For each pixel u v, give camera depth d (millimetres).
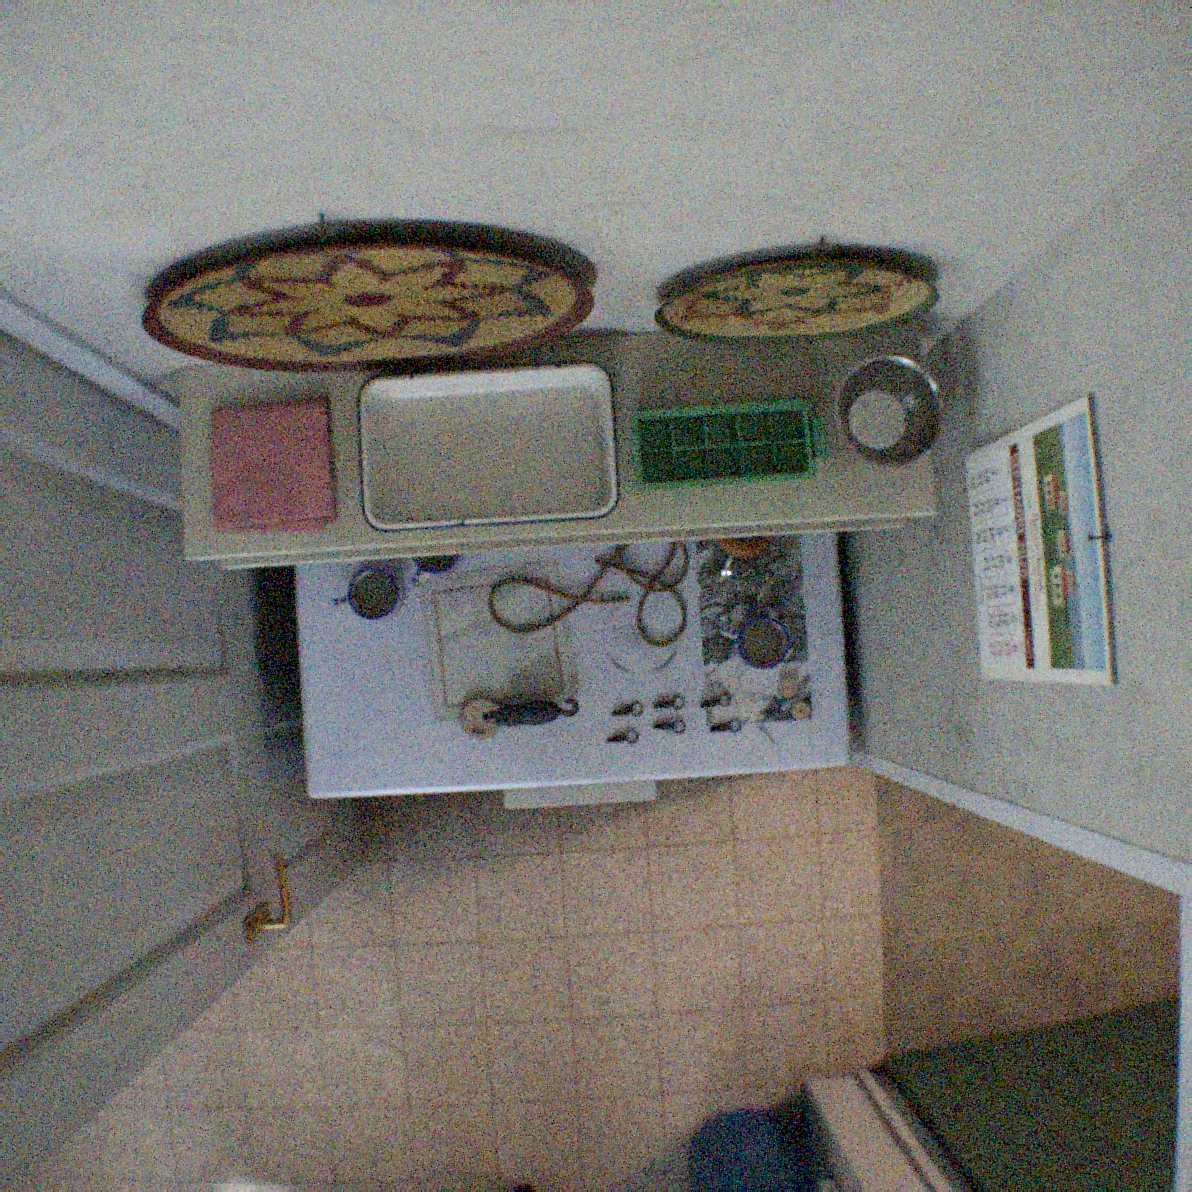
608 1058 3029
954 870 3050
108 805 1468
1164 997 3035
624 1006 3035
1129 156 965
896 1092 2868
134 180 912
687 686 2211
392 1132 3019
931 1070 2857
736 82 825
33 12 641
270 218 1030
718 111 873
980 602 1507
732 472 1505
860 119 894
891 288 1339
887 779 3061
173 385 1607
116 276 1138
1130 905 3046
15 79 719
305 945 3040
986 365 1442
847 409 1503
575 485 1505
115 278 1144
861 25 742
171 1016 1572
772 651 2204
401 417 1509
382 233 1095
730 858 3051
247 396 1512
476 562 2220
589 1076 3027
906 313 1385
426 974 3037
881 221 1133
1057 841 1294
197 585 1940
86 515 1490
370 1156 3016
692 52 776
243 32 702
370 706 2208
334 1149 3016
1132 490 1066
